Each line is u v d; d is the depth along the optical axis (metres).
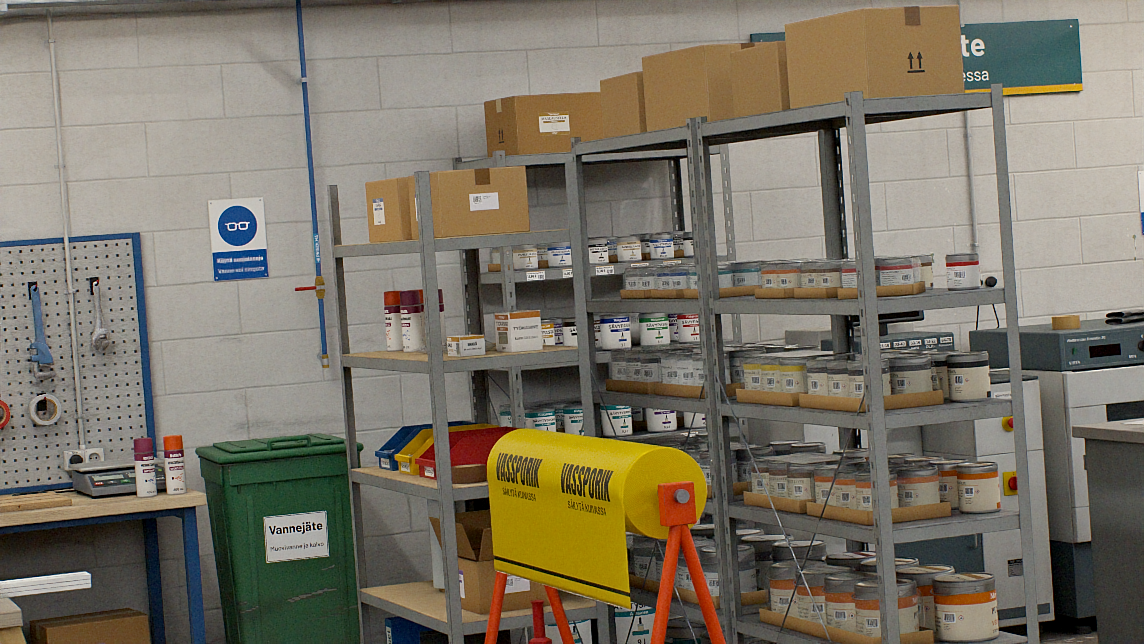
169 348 9.609
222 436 9.680
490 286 10.049
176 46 9.615
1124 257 11.047
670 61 8.056
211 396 9.665
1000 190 6.937
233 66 9.691
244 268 9.701
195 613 8.879
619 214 10.236
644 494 6.277
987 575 7.099
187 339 9.633
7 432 9.369
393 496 9.914
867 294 6.799
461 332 10.008
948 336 9.948
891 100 6.824
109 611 9.268
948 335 9.948
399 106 9.918
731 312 7.588
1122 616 8.298
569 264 9.654
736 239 10.413
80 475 9.076
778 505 7.445
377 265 9.889
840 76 7.010
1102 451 8.331
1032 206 10.889
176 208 9.617
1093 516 8.412
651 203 10.284
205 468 9.322
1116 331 10.117
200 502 8.836
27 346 9.393
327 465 9.094
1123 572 8.272
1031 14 10.885
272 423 9.747
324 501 9.107
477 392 8.849
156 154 9.590
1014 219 10.859
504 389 10.070
